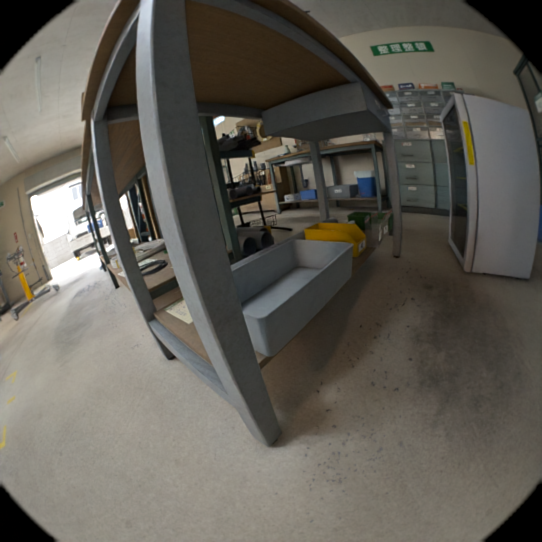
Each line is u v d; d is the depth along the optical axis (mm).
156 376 574
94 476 222
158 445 351
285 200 3101
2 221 1857
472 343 420
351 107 519
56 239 6107
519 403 180
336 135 901
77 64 745
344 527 156
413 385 394
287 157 2635
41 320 1146
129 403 468
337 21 1157
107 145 380
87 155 606
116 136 587
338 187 2454
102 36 91
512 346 325
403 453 257
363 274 959
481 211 593
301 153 2445
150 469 287
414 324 580
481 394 277
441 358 428
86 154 590
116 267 1130
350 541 124
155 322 559
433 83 1264
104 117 341
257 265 565
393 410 356
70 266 4200
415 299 693
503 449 125
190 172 164
